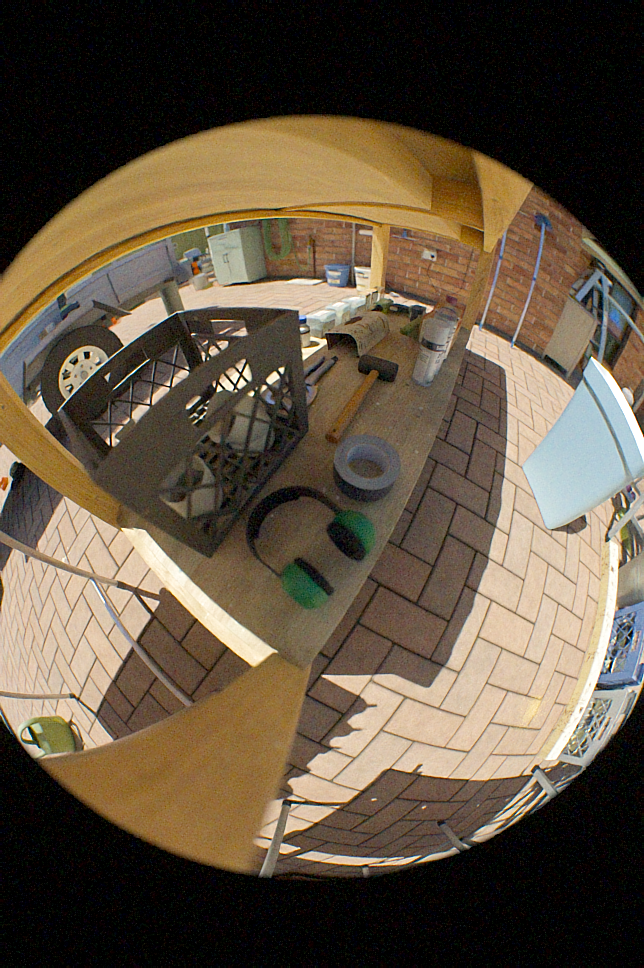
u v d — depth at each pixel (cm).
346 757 34.4
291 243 162.4
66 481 29.5
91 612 51.4
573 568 50.1
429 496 67.6
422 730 36.3
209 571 38.3
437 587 55.0
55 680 32.6
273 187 12.1
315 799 25.8
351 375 61.7
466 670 43.2
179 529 28.0
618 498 59.8
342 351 68.6
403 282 159.7
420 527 63.3
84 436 28.2
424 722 37.5
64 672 36.6
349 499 43.8
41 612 47.0
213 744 6.9
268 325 24.0
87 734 23.9
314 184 12.0
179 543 40.8
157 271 80.7
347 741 37.0
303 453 49.0
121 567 60.1
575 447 41.4
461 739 32.0
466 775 22.8
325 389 58.8
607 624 28.8
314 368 61.8
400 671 45.8
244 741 8.6
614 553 41.0
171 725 6.5
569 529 57.4
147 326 180.9
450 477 70.3
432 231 48.8
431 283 140.7
